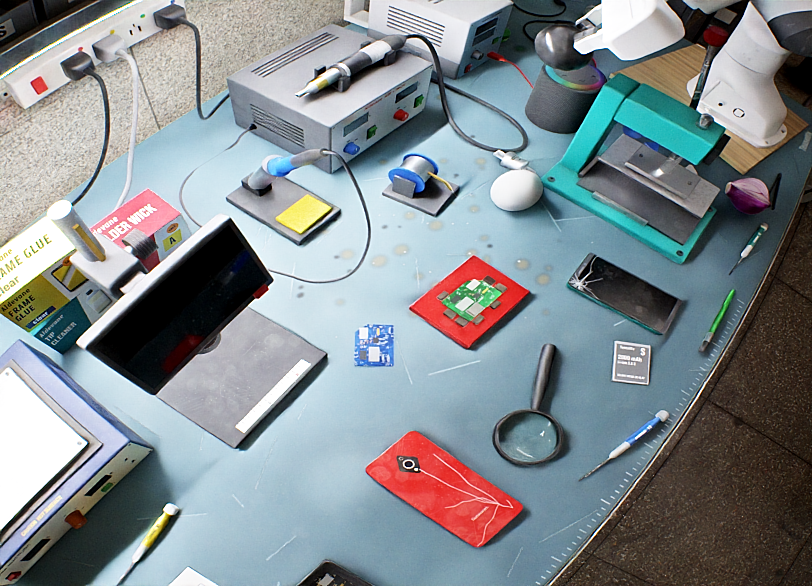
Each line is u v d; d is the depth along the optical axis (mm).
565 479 648
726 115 960
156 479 598
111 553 544
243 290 496
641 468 661
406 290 746
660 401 706
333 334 708
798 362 1601
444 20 832
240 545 573
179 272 425
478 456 653
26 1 318
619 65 1029
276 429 645
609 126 742
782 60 816
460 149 869
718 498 1375
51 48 563
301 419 654
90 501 546
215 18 759
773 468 1426
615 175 856
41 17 358
